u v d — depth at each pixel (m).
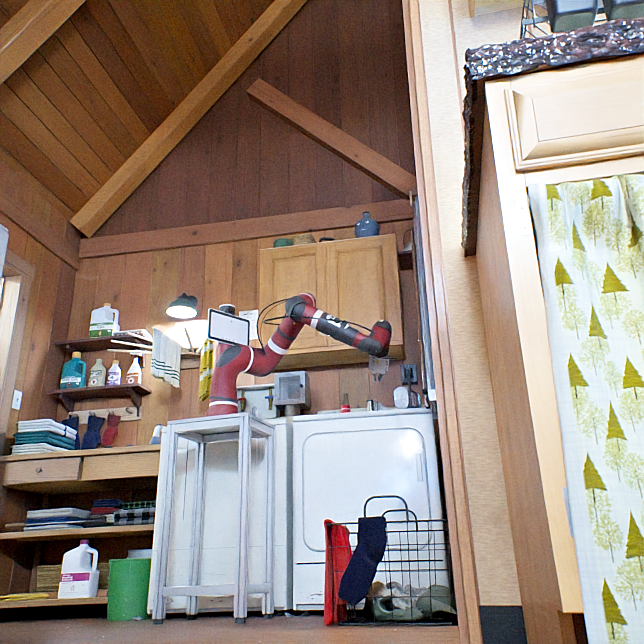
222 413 3.010
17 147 4.208
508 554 1.327
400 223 4.488
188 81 5.013
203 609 3.070
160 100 4.900
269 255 4.233
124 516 3.665
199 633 2.150
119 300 4.722
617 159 0.927
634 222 0.879
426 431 3.100
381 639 1.772
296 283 4.119
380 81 4.965
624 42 0.973
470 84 1.027
